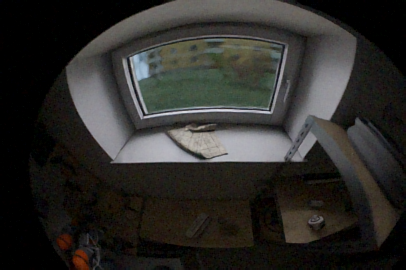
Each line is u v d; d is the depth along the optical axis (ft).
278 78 1.403
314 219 1.421
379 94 0.450
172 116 1.882
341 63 0.456
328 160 1.741
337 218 1.499
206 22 0.473
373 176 0.482
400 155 0.449
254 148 1.753
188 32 0.588
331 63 0.584
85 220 1.450
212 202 3.087
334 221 1.469
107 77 0.762
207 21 0.444
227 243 2.366
